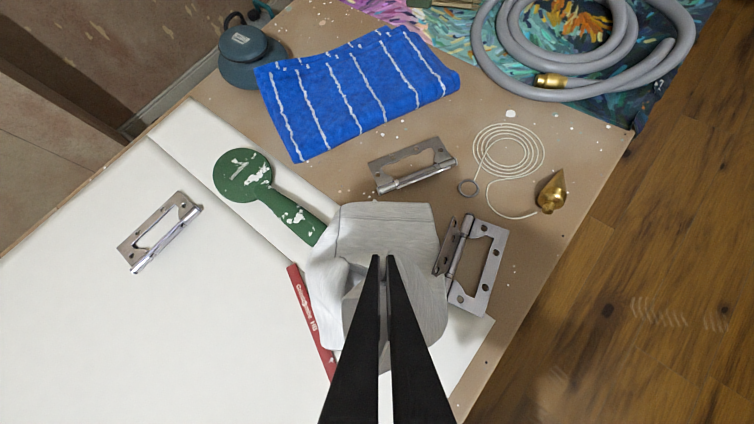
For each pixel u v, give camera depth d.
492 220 0.318
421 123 0.375
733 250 0.944
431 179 0.344
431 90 0.367
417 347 0.114
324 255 0.299
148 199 0.376
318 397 0.273
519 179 0.332
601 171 0.325
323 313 0.290
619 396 0.838
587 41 0.393
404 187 0.344
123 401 0.291
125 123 1.307
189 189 0.375
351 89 0.387
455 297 0.287
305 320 0.300
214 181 0.364
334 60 0.410
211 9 1.330
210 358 0.296
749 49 1.210
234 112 0.416
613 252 0.980
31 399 0.301
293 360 0.287
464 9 0.441
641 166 1.078
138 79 1.259
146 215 0.368
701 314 0.889
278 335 0.297
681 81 1.190
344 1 0.478
